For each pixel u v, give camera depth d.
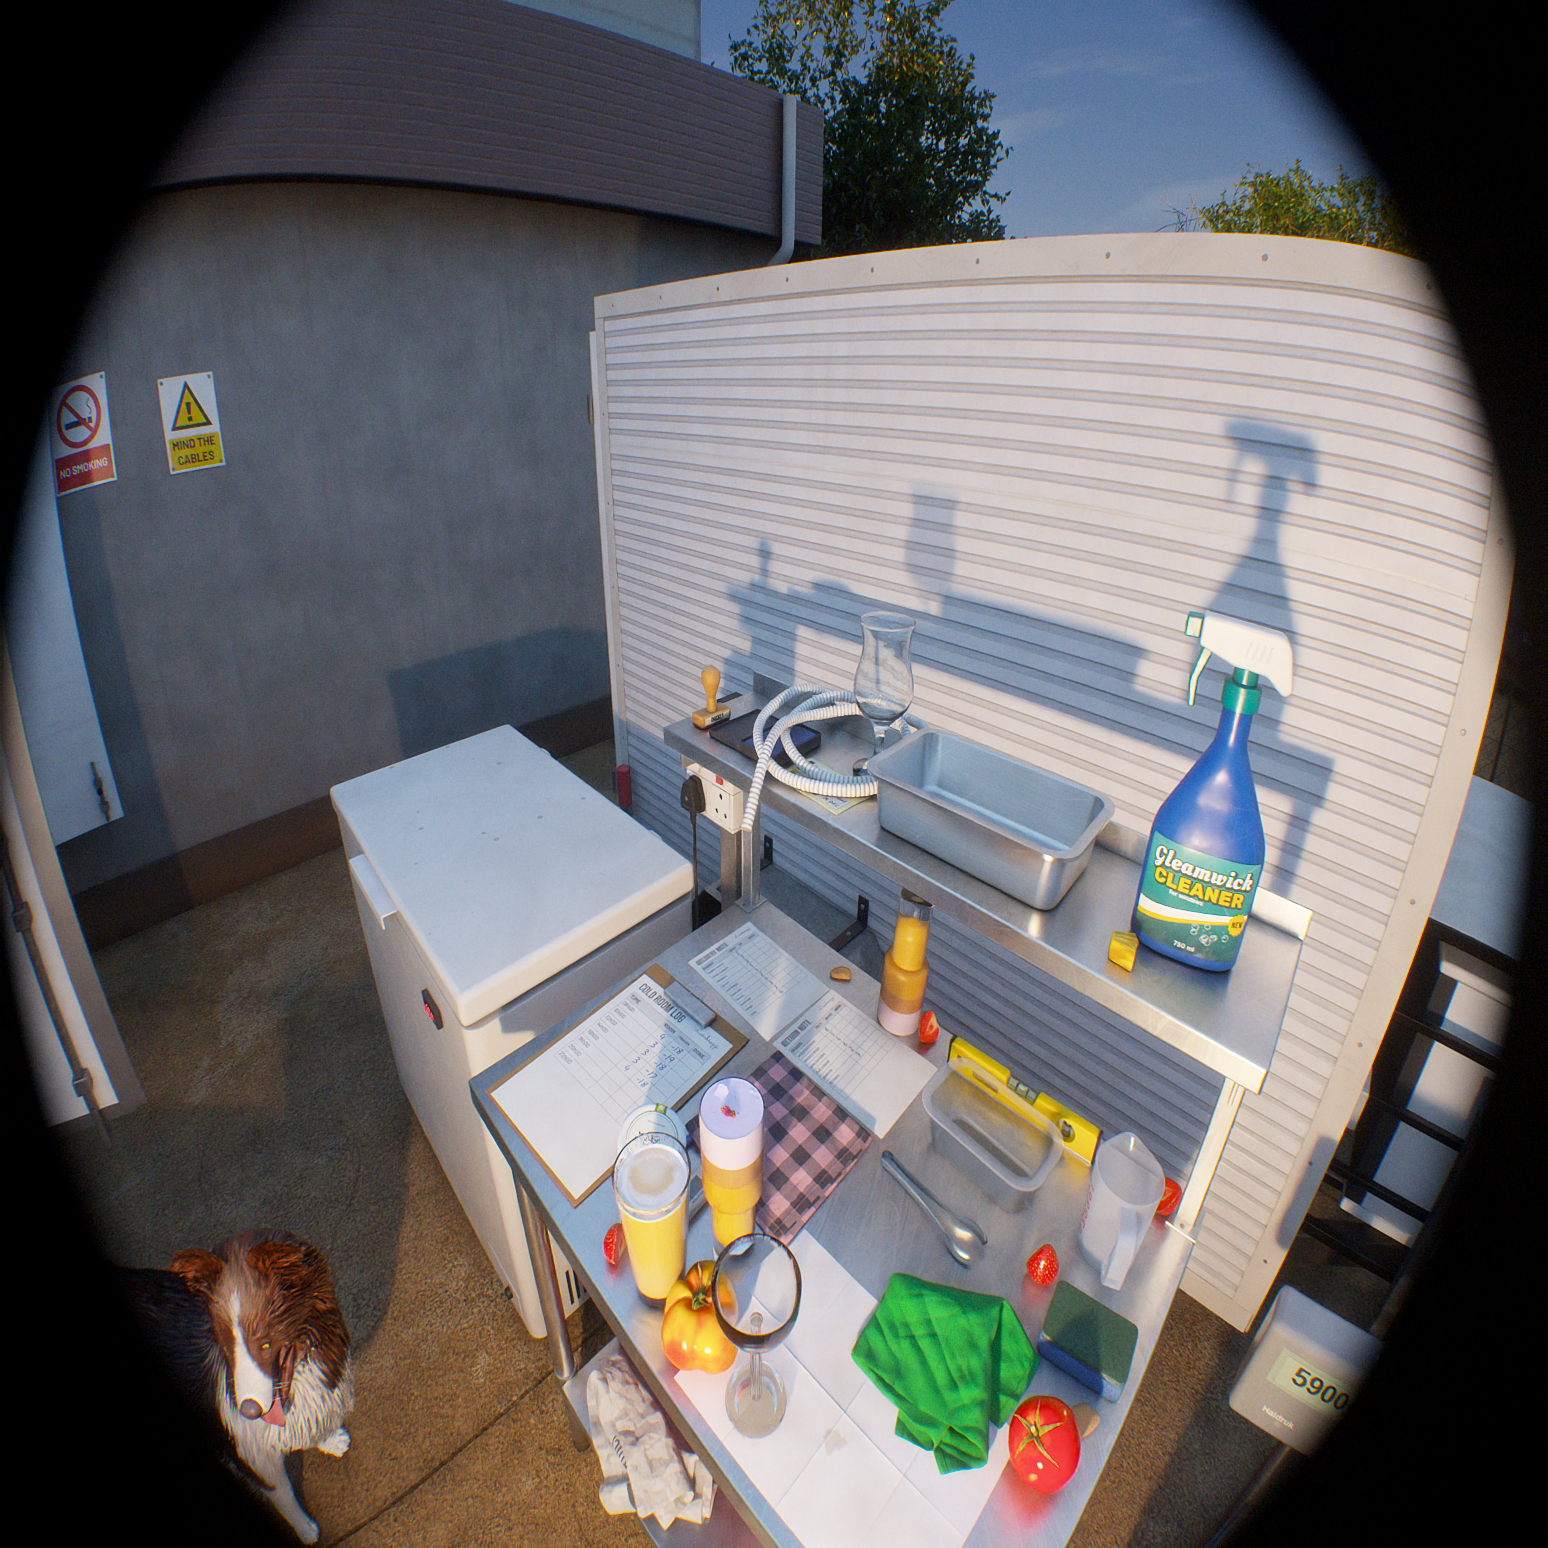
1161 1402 1.351
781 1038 1.053
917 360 1.250
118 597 2.270
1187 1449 1.261
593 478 3.655
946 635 1.339
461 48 2.412
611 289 3.451
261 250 2.335
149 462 2.245
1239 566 0.943
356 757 3.107
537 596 3.588
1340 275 0.755
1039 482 1.137
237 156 1.988
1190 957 0.634
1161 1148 1.231
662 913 1.412
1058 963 0.663
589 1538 1.180
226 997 2.302
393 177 2.389
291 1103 1.965
